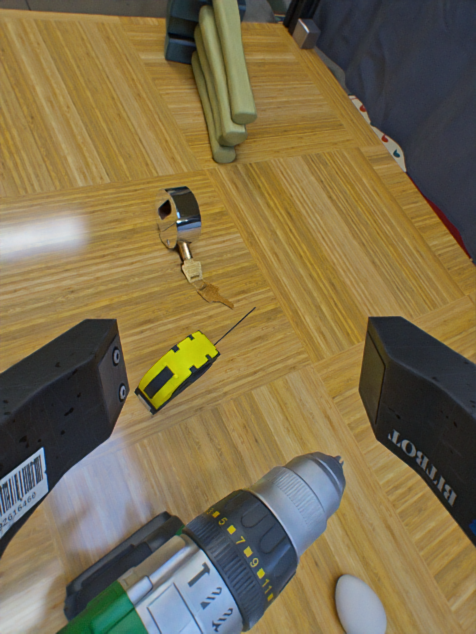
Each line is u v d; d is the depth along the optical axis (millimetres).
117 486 399
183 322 500
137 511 395
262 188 648
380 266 652
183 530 220
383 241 680
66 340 105
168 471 419
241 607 193
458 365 90
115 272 502
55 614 344
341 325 574
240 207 615
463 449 80
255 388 490
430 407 88
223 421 460
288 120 747
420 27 707
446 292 672
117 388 115
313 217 654
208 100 661
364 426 514
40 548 360
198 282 532
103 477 399
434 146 732
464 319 657
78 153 565
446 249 722
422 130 767
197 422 451
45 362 97
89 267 494
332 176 715
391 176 769
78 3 1972
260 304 547
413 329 105
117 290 492
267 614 391
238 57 579
